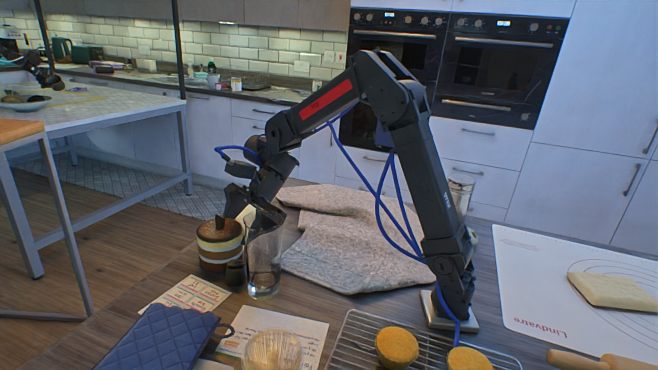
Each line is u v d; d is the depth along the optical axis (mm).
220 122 2716
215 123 2737
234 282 606
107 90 2740
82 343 478
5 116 1822
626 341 554
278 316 552
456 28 1917
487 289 654
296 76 2979
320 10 2342
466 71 2007
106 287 1837
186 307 555
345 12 2290
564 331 565
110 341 485
